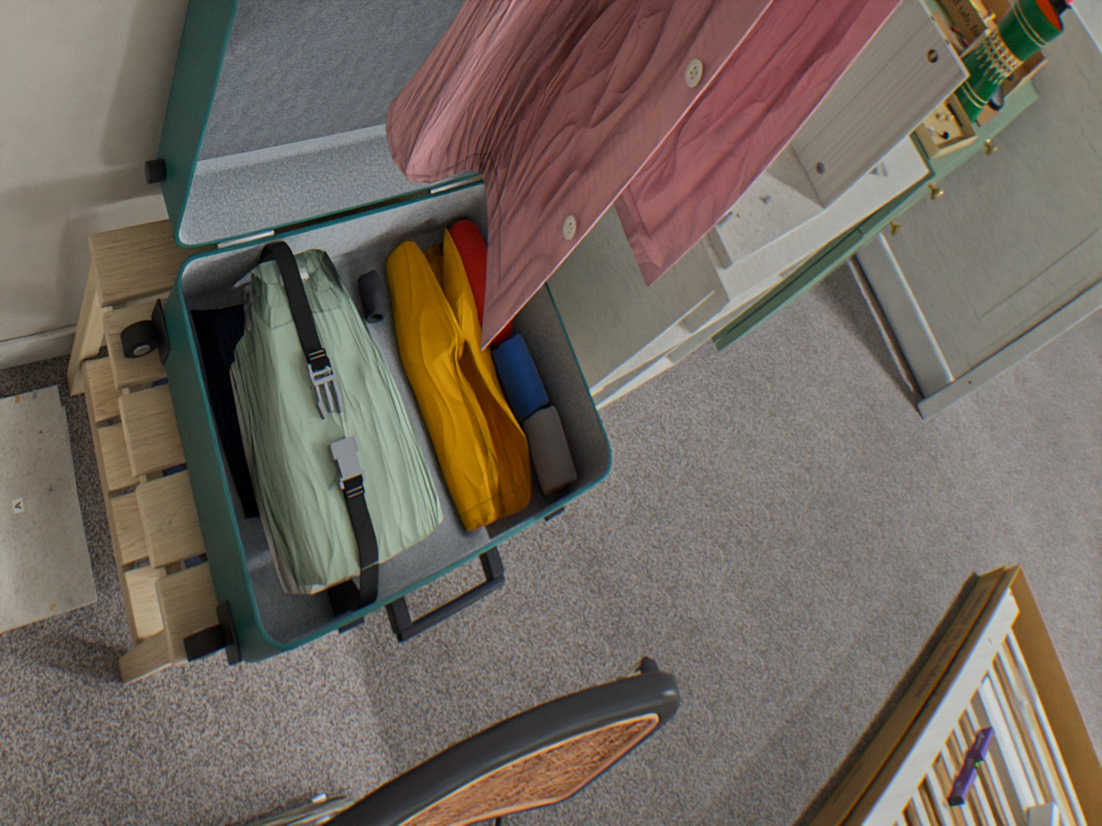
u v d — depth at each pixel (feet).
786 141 1.550
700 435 5.287
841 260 5.080
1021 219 5.018
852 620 4.664
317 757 3.765
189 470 2.989
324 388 2.832
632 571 4.635
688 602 4.575
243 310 3.210
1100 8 6.539
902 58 2.813
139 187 3.600
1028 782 3.822
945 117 4.085
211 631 2.604
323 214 3.275
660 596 4.570
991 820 3.637
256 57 2.917
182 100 2.781
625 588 4.565
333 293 3.077
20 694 3.645
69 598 3.813
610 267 3.507
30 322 4.268
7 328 4.233
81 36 2.745
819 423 5.562
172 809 3.506
